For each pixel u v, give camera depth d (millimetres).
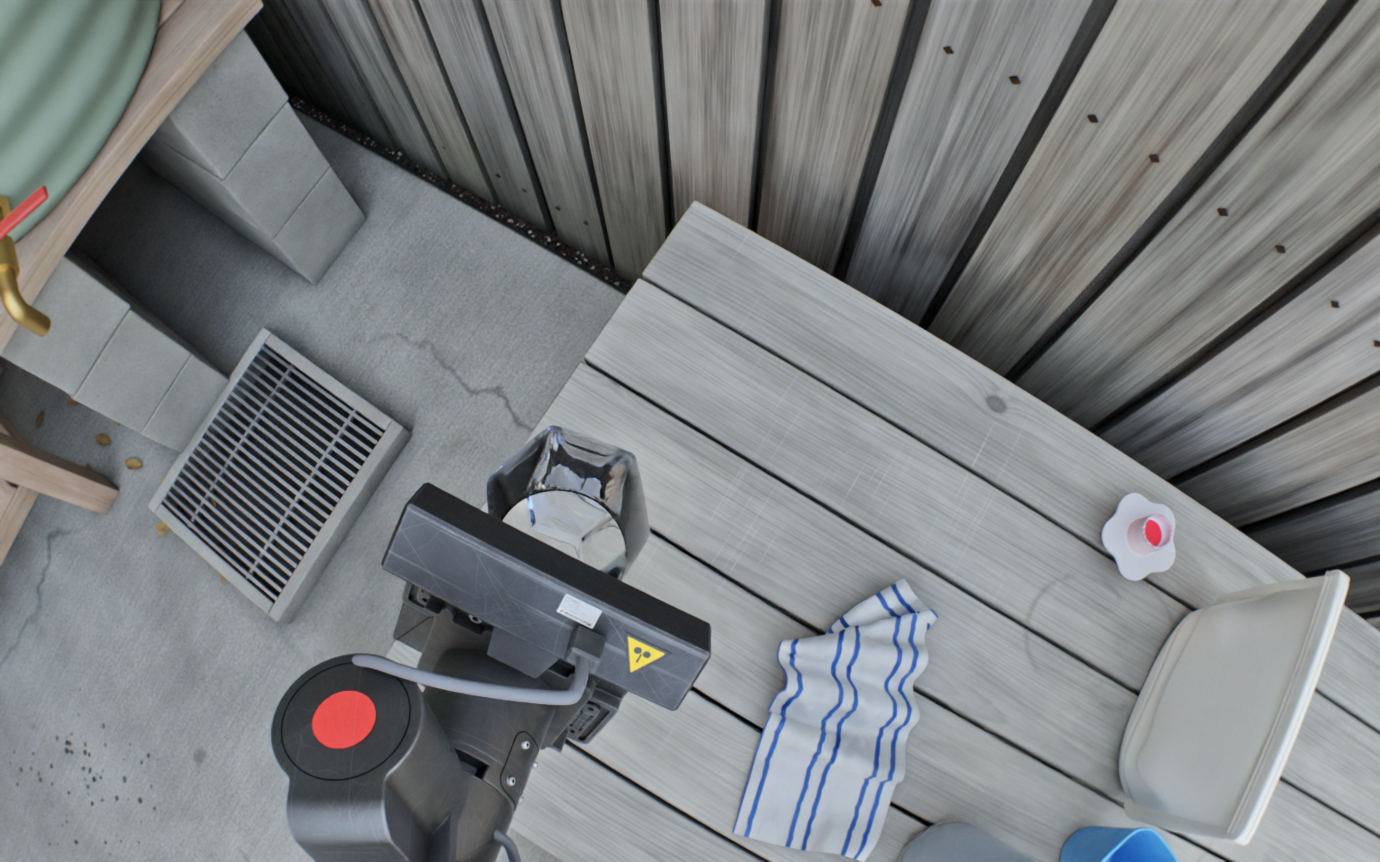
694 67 780
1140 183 576
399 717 278
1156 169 553
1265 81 443
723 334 750
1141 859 582
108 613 1232
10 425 1126
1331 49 374
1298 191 477
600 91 917
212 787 1162
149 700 1196
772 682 675
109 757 1168
